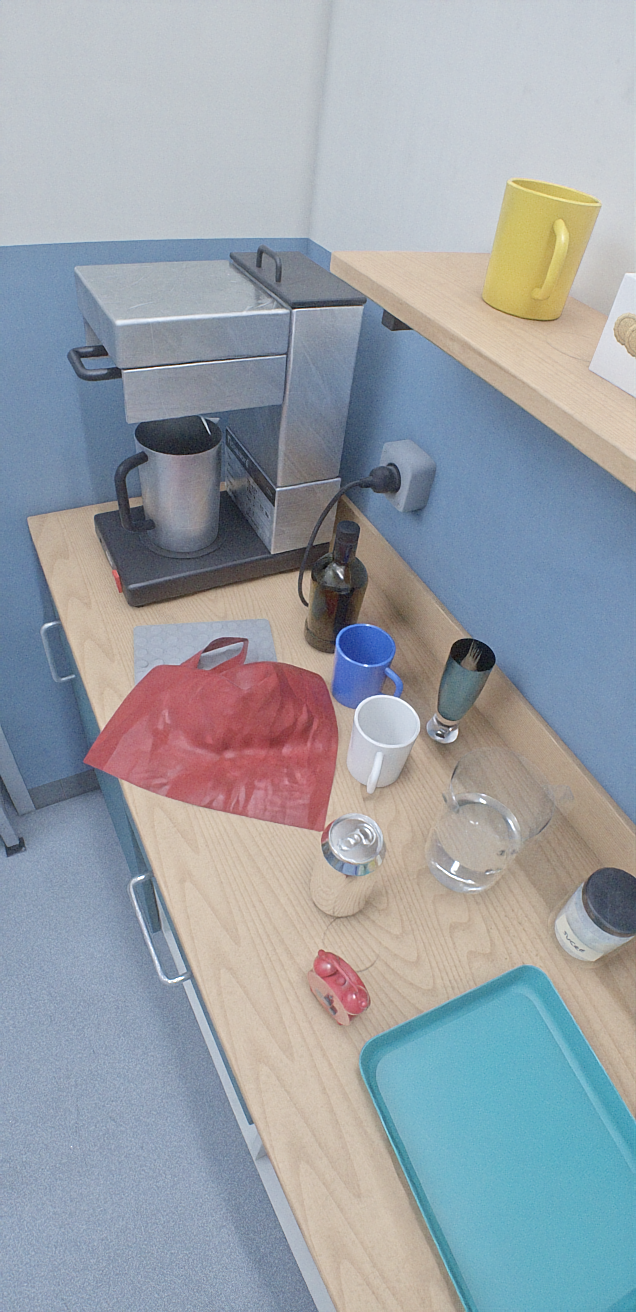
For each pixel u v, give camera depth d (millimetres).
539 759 839
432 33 653
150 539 1006
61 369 958
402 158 758
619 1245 519
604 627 699
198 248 928
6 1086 1250
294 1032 616
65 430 1027
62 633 1194
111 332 693
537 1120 584
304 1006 634
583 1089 607
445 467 863
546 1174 554
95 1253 1087
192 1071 1321
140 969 1447
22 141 738
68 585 995
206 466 904
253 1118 570
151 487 920
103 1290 1050
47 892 1535
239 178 885
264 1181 1113
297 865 736
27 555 1152
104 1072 1296
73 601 973
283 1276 1101
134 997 1405
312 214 963
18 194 776
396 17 689
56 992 1388
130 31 708
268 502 978
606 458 406
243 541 1042
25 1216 1108
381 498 1023
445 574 930
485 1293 488
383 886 731
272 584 1057
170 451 989
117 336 685
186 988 1325
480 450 794
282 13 762
